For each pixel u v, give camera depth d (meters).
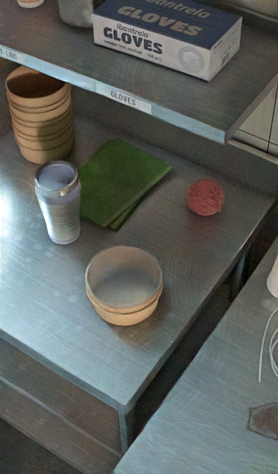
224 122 1.011
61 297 1.274
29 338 1.213
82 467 1.758
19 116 1.420
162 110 1.044
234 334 1.215
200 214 1.397
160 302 1.265
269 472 1.037
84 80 1.102
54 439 1.813
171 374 1.585
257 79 1.085
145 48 1.099
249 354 1.187
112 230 1.385
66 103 1.429
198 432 1.088
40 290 1.285
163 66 1.105
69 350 1.196
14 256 1.341
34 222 1.402
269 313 1.245
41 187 1.230
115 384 1.150
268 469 1.040
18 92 1.476
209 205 1.366
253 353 1.188
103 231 1.383
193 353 1.622
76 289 1.286
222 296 1.734
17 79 1.455
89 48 1.149
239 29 1.104
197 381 1.152
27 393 1.551
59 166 1.281
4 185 1.476
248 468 1.043
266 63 1.116
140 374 1.163
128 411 1.153
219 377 1.157
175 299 1.269
